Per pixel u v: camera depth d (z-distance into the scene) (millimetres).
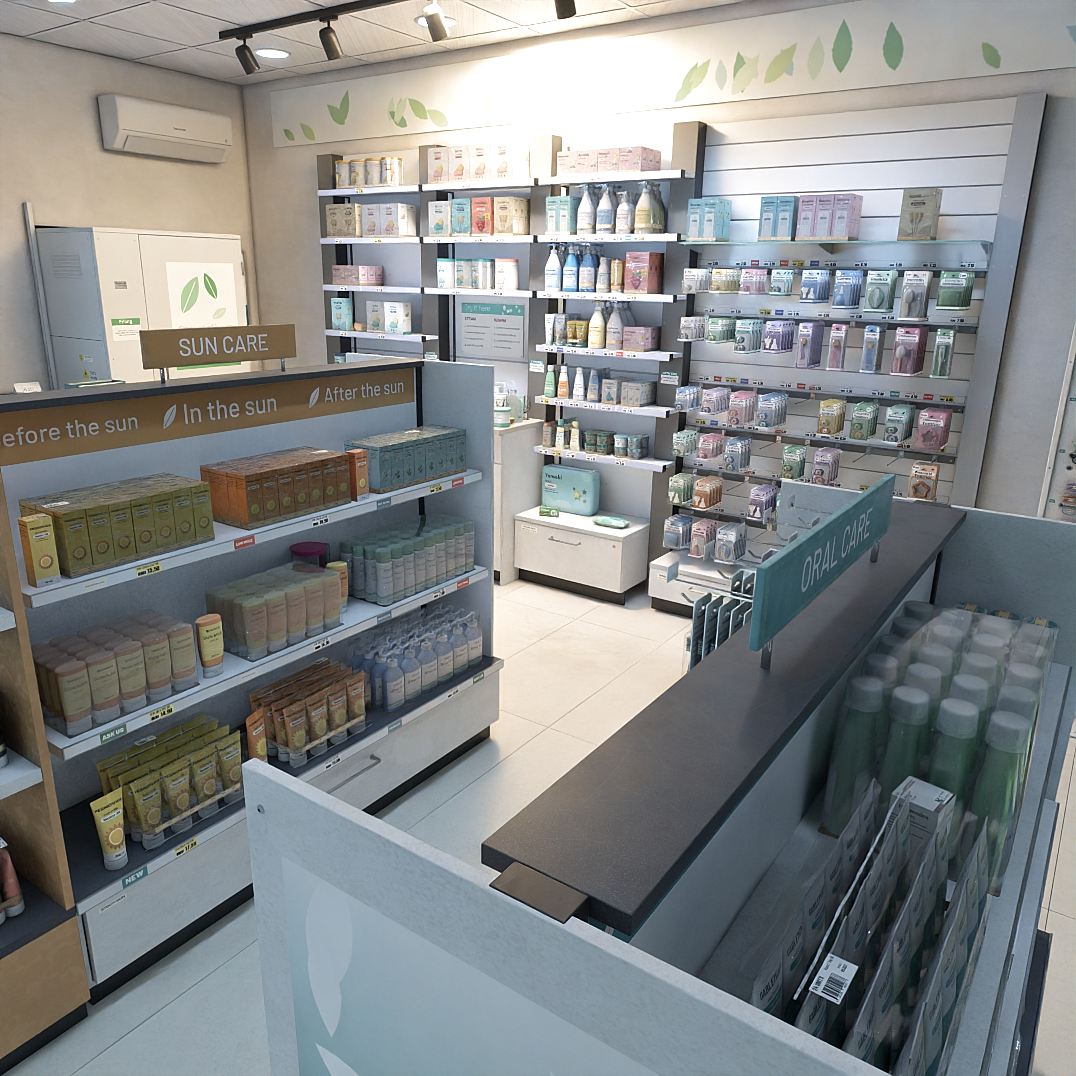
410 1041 749
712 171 4122
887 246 3757
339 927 771
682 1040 567
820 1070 510
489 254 4979
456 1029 706
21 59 4730
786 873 1088
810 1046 518
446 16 4193
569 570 4682
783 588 1001
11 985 1817
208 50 4928
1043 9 3277
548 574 4772
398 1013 749
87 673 1914
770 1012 733
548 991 632
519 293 4619
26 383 4810
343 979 788
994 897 1053
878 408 3820
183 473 2348
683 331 4120
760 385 4223
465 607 3195
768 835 1067
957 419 3757
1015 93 3393
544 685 3688
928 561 1446
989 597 1774
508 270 4672
